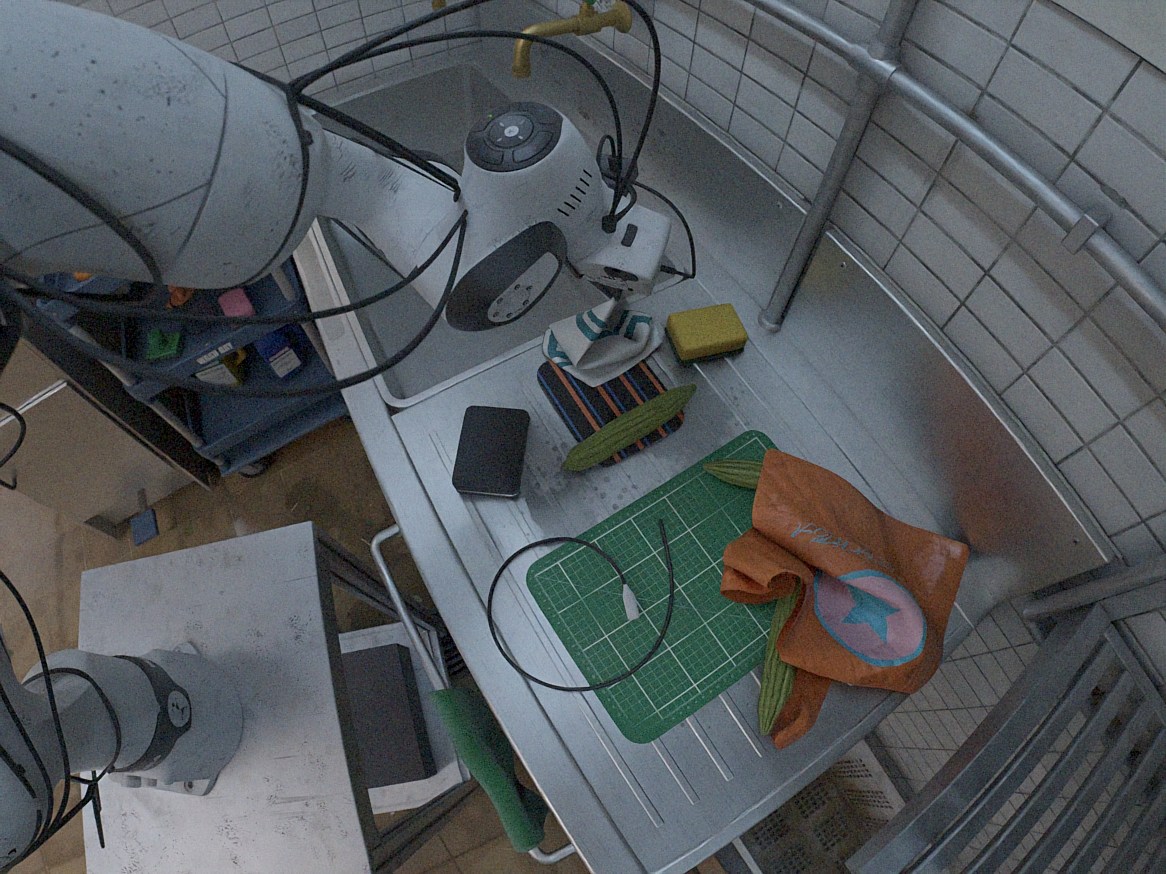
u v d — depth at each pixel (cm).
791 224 67.6
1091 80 29.7
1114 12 25.4
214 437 134.9
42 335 87.7
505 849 111.7
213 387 17.3
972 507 59.3
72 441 104.7
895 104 47.3
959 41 37.6
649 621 59.9
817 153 60.1
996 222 43.9
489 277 39.3
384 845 52.2
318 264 84.7
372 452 69.0
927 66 41.8
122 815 45.4
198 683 49.6
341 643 121.0
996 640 65.0
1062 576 49.3
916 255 54.7
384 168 39.3
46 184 13.2
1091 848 33.9
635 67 80.7
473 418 69.3
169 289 112.9
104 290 81.4
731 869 106.1
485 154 35.4
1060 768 38.0
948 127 40.2
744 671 57.2
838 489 64.1
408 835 60.5
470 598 60.8
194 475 143.4
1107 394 39.9
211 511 150.1
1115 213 33.0
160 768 41.7
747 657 58.0
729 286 84.1
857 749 103.0
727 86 66.9
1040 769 62.7
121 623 56.7
